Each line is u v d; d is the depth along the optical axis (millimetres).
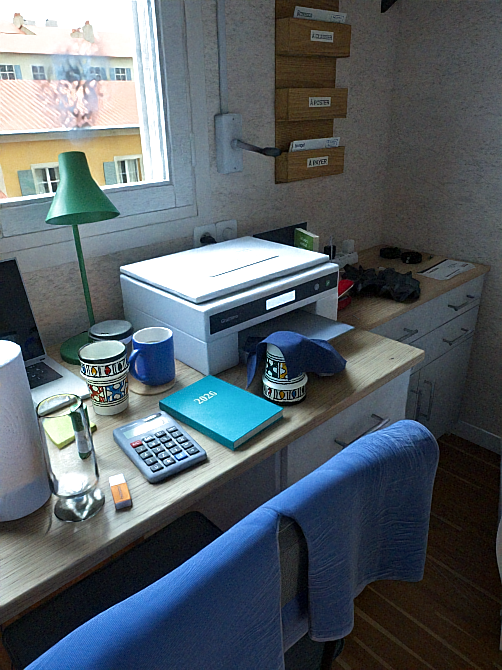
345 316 1372
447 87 1695
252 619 469
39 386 1002
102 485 753
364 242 1997
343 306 1425
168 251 1378
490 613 1353
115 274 1289
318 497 519
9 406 636
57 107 1079
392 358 1101
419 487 638
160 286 1079
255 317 1078
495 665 1229
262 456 828
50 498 730
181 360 1100
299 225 1617
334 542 531
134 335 999
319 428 980
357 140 1782
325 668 737
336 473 547
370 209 1958
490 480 1821
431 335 1623
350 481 548
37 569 618
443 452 1971
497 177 1665
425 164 1831
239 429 843
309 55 1457
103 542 654
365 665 1235
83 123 1126
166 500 721
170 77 1218
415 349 1138
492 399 1914
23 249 1113
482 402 1949
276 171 1548
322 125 1628
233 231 1472
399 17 1739
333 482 537
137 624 396
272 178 1559
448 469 1880
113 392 902
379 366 1069
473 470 1872
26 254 1118
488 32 1558
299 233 1451
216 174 1411
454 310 1687
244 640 468
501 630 1237
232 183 1459
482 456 1944
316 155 1577
